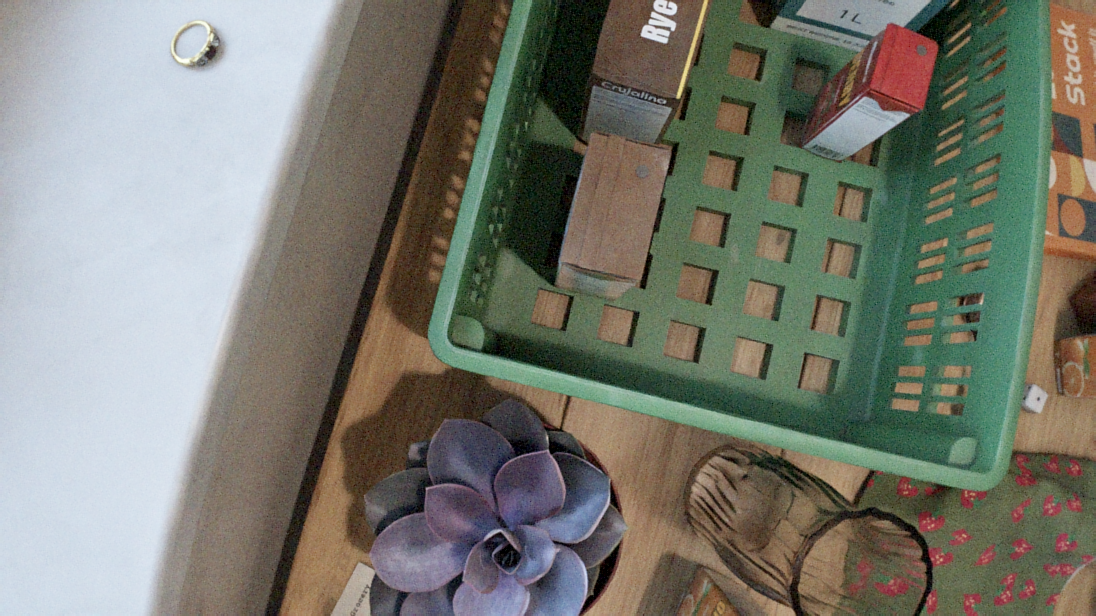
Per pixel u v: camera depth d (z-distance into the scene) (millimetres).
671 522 506
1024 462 490
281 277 422
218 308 279
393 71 523
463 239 354
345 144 466
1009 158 393
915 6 451
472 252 368
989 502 476
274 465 504
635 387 503
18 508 269
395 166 598
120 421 274
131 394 275
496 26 543
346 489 506
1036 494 474
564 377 347
